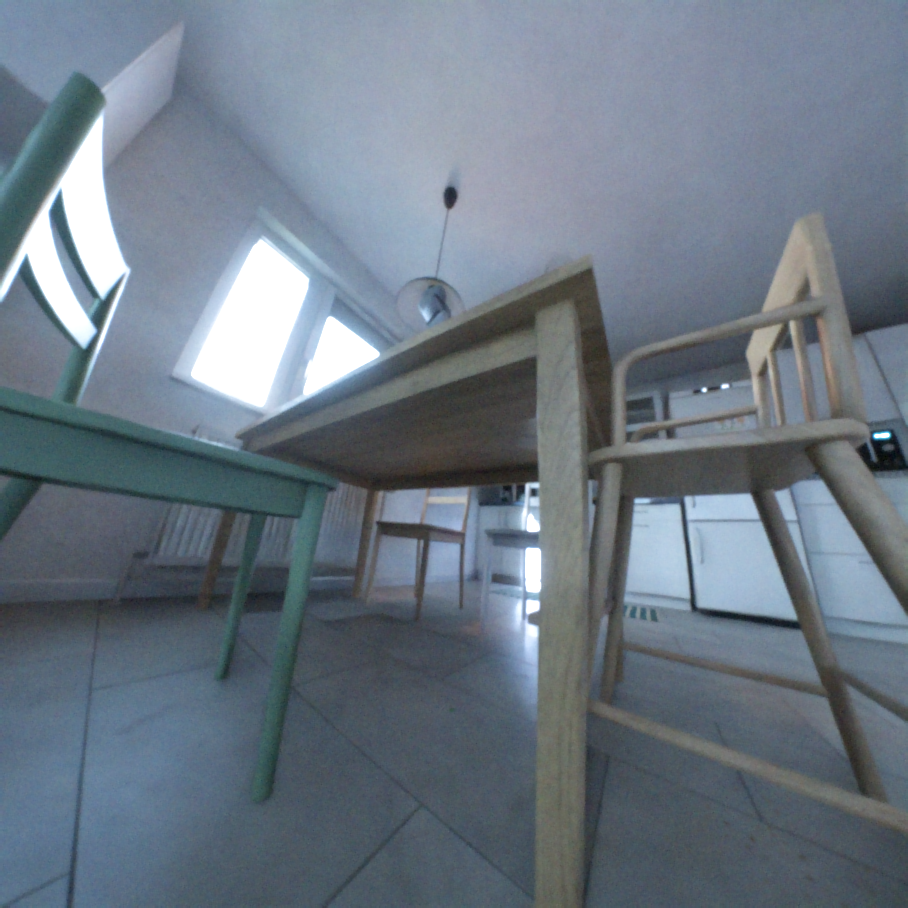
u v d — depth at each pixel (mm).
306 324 1736
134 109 932
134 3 809
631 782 390
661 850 292
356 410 646
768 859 285
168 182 1112
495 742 462
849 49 919
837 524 1577
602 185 1431
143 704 436
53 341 841
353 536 1662
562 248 1790
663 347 411
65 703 406
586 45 1000
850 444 279
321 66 1113
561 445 312
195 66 1126
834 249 1549
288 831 278
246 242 1455
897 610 1355
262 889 226
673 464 410
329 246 1805
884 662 1011
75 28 704
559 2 916
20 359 784
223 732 406
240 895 219
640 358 434
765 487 473
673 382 2893
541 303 378
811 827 325
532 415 703
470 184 1499
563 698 240
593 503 2483
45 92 658
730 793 376
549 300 371
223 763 351
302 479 395
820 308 313
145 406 1024
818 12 861
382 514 1918
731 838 309
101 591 881
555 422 324
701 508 1950
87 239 383
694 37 948
